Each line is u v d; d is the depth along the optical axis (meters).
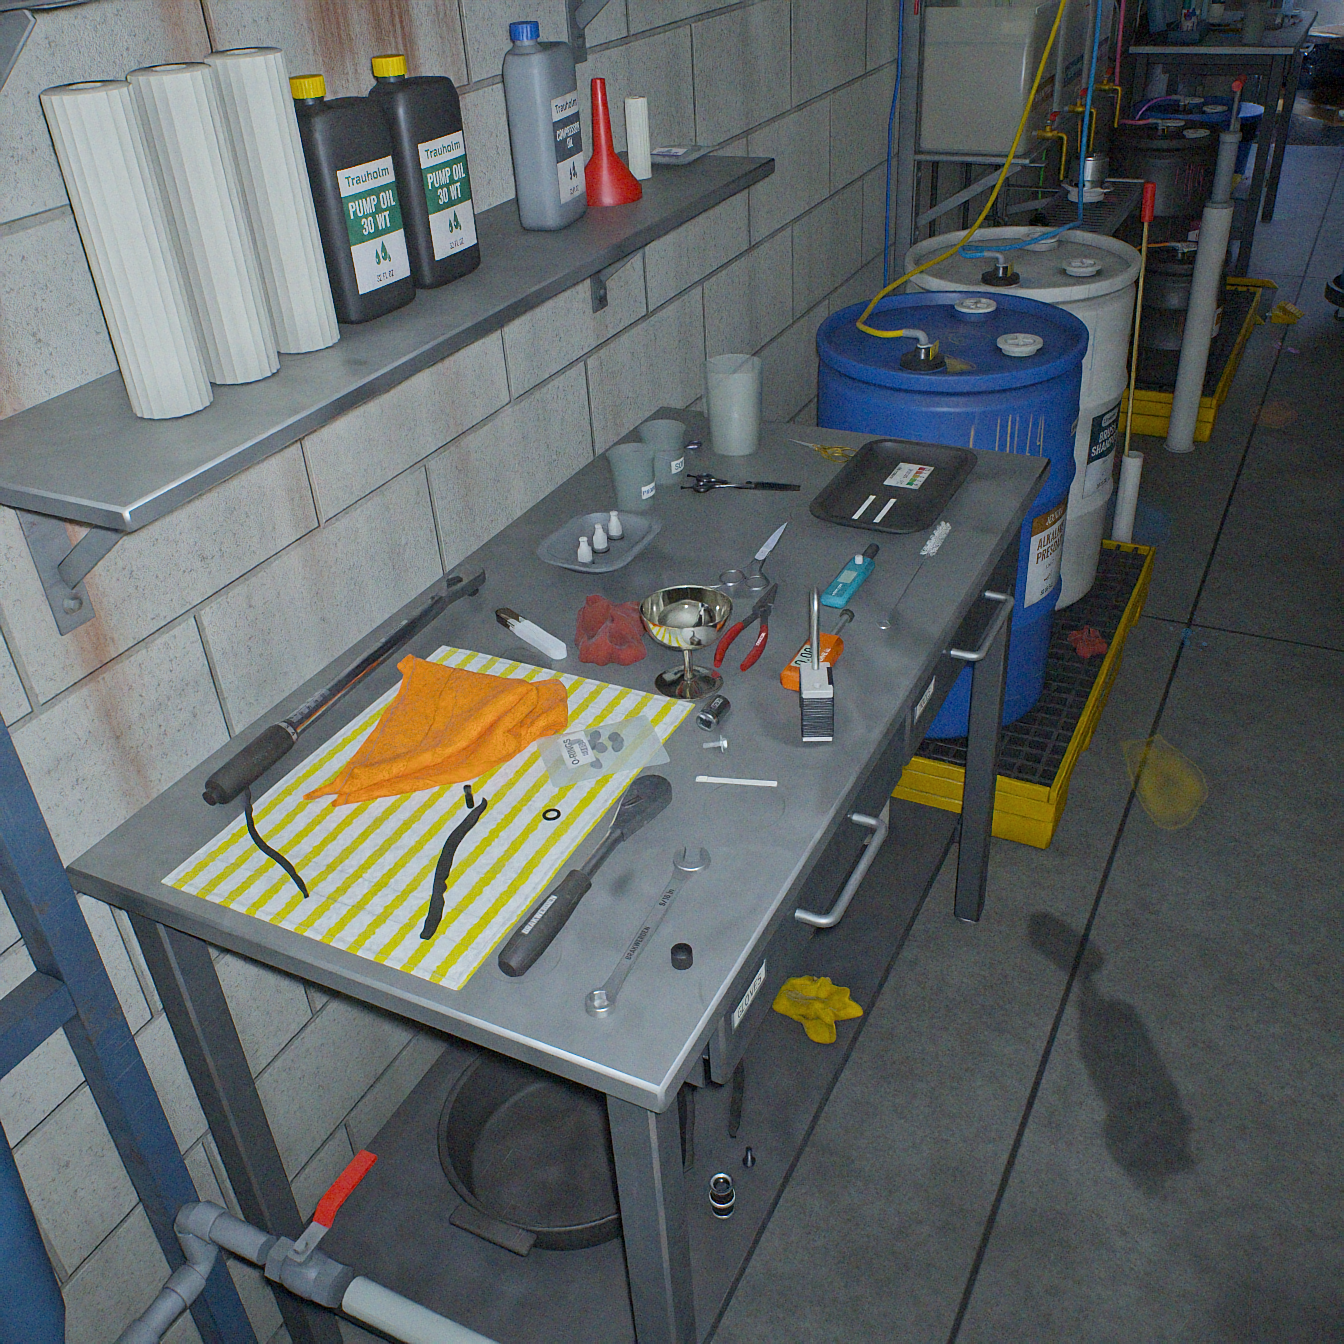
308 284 1.183
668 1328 1.208
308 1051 1.687
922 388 2.159
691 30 2.041
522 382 1.816
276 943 1.126
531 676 1.458
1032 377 2.155
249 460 1.038
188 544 1.328
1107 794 2.615
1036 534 2.340
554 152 1.490
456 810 1.264
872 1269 1.784
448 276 1.366
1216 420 4.112
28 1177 1.309
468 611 1.598
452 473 1.712
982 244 2.864
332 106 1.191
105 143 0.969
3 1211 0.978
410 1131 1.752
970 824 2.204
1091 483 2.778
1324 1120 1.945
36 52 1.073
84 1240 1.397
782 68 2.369
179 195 1.059
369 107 1.210
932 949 2.283
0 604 1.147
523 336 1.796
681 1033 1.016
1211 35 5.190
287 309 1.188
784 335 2.635
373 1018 1.806
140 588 1.284
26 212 1.094
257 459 1.046
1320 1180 1.861
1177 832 2.507
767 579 1.616
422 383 1.617
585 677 1.457
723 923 1.116
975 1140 1.949
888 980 2.227
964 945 2.287
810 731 1.315
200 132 1.041
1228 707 2.843
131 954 1.373
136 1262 1.476
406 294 1.307
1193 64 5.419
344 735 1.383
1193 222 4.112
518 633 1.537
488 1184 1.671
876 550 1.650
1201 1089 2.004
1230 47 4.942
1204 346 3.797
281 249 1.158
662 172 1.781
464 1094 1.709
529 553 1.719
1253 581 3.294
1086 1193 1.864
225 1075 1.392
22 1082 1.278
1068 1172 1.894
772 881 1.157
